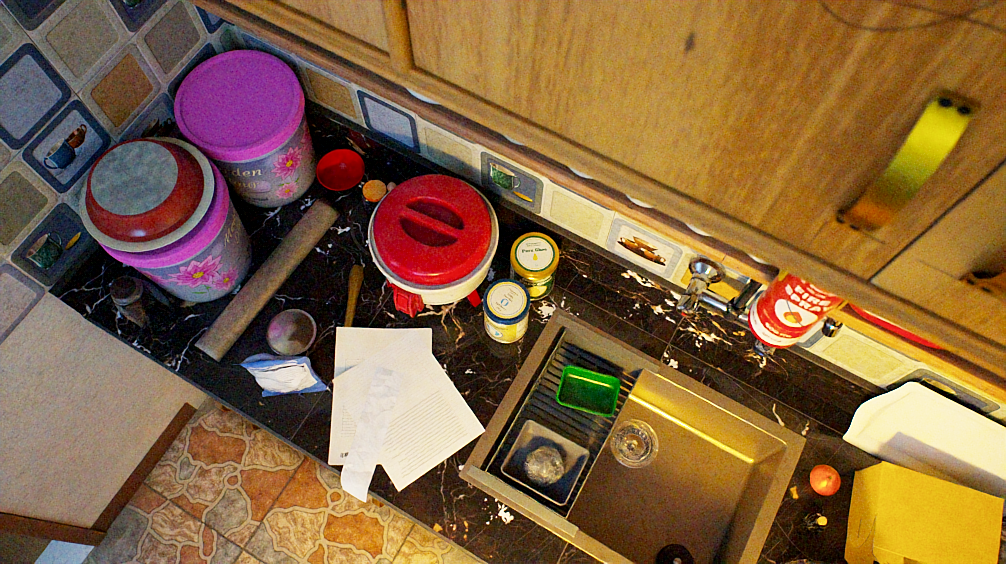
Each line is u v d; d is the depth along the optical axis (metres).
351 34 0.619
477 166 1.589
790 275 0.749
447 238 1.523
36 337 1.596
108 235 1.440
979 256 0.456
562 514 1.588
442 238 1.526
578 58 0.496
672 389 1.664
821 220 0.504
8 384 1.588
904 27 0.356
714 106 0.467
